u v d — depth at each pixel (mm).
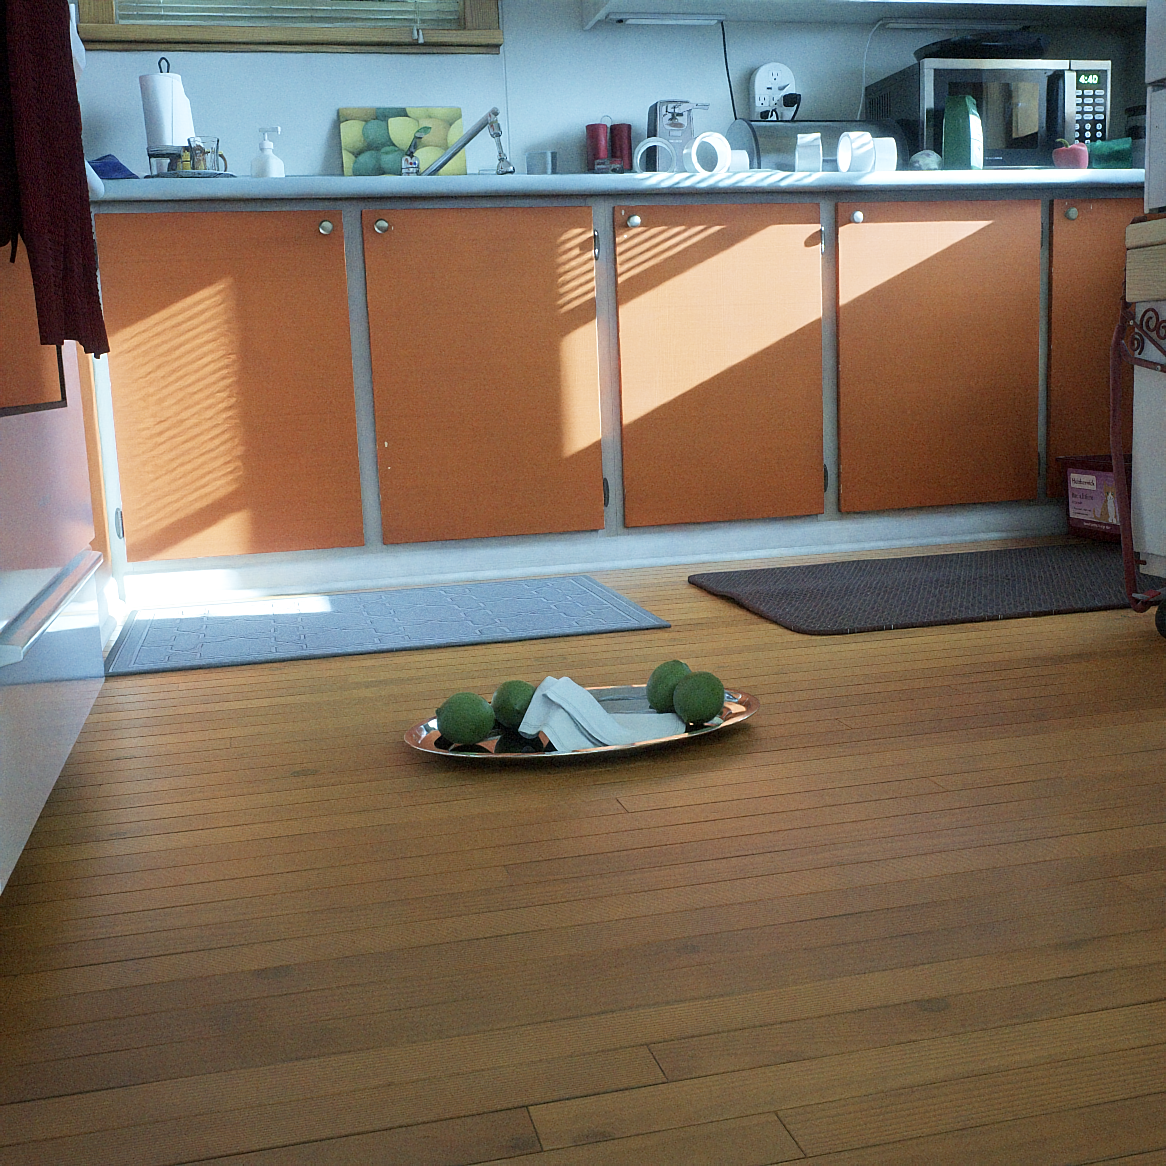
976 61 3240
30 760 1166
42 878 1260
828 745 1583
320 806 1437
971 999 951
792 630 2244
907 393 3105
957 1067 862
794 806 1373
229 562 2825
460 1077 875
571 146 3401
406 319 2819
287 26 3176
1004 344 3144
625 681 1942
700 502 3027
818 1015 937
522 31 3333
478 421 2885
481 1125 819
